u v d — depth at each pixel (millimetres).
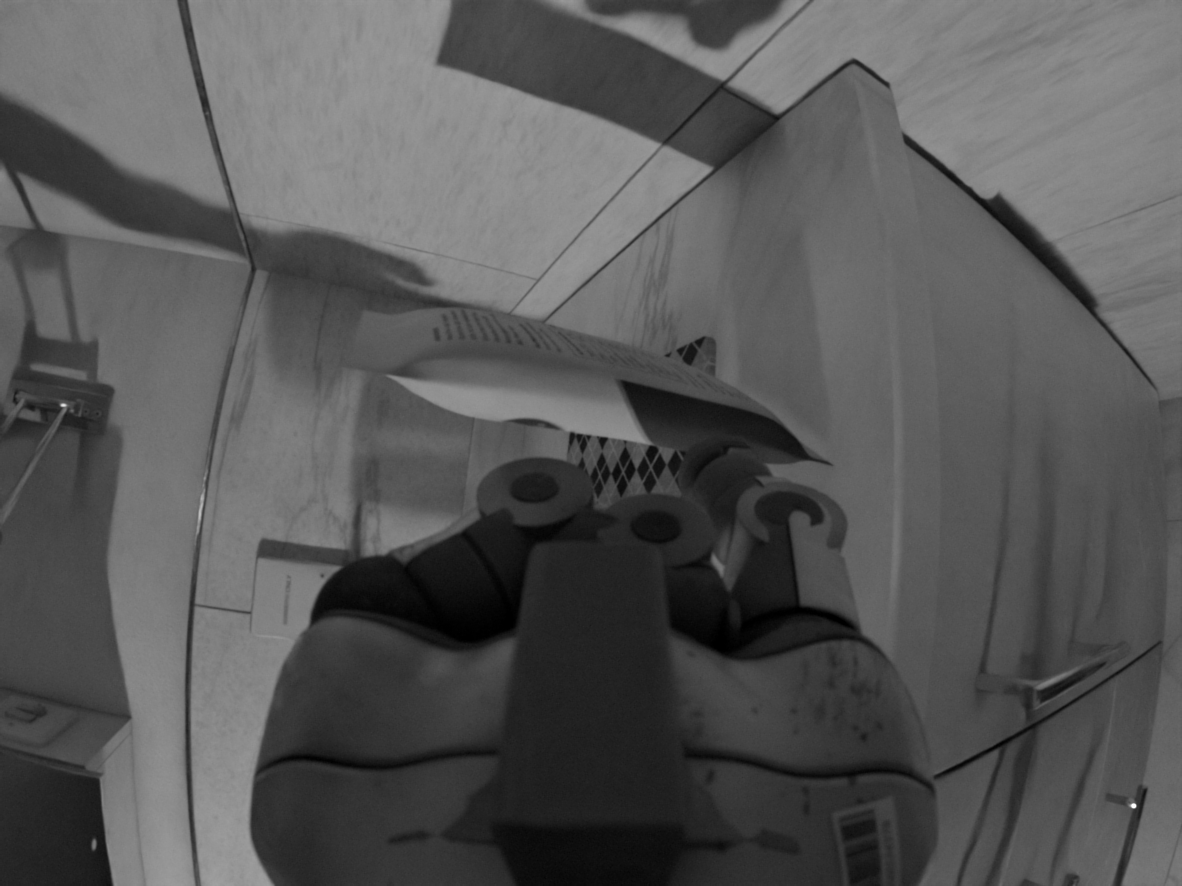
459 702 62
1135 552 405
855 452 208
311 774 58
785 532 112
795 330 252
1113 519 368
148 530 466
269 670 492
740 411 198
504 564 92
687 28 230
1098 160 239
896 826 54
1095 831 341
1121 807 388
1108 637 346
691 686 63
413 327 180
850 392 215
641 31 236
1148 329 416
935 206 270
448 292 582
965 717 226
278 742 63
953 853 218
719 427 194
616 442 402
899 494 186
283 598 503
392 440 584
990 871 237
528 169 362
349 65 261
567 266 504
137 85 259
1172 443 571
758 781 54
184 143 329
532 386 165
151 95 272
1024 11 167
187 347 505
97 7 188
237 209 417
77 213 408
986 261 291
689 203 364
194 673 457
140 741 423
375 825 53
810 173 252
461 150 343
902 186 220
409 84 280
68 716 356
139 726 426
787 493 124
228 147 327
